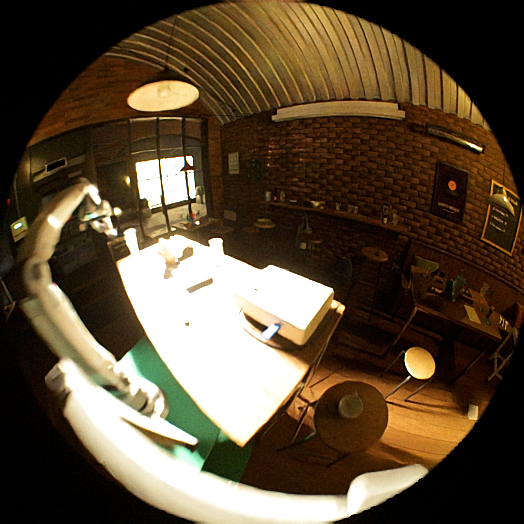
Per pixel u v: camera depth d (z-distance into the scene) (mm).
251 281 642
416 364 786
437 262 1464
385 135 1369
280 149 2355
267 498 401
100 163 1544
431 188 1276
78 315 1650
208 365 438
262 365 445
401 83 773
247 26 667
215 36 827
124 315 1830
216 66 1415
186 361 443
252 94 1919
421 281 1115
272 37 832
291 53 1024
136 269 923
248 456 695
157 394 411
